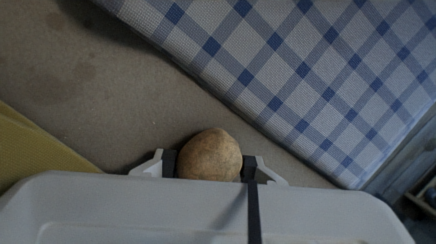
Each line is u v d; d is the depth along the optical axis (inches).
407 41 9.23
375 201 6.05
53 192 5.38
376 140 10.35
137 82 7.58
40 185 5.49
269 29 7.78
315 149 9.69
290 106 8.79
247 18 7.50
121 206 5.22
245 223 5.13
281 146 9.64
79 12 6.64
